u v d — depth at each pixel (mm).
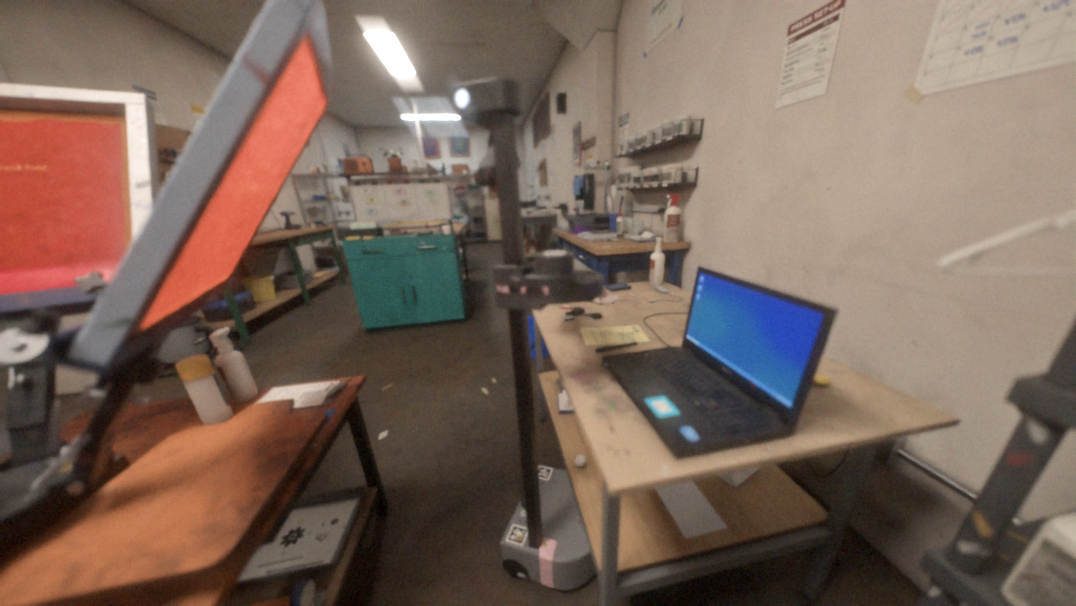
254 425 822
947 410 905
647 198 2442
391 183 3068
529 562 1025
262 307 3441
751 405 694
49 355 417
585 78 3029
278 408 887
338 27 3451
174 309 584
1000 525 524
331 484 1477
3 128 783
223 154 452
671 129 1891
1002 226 776
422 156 5951
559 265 674
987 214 797
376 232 2983
